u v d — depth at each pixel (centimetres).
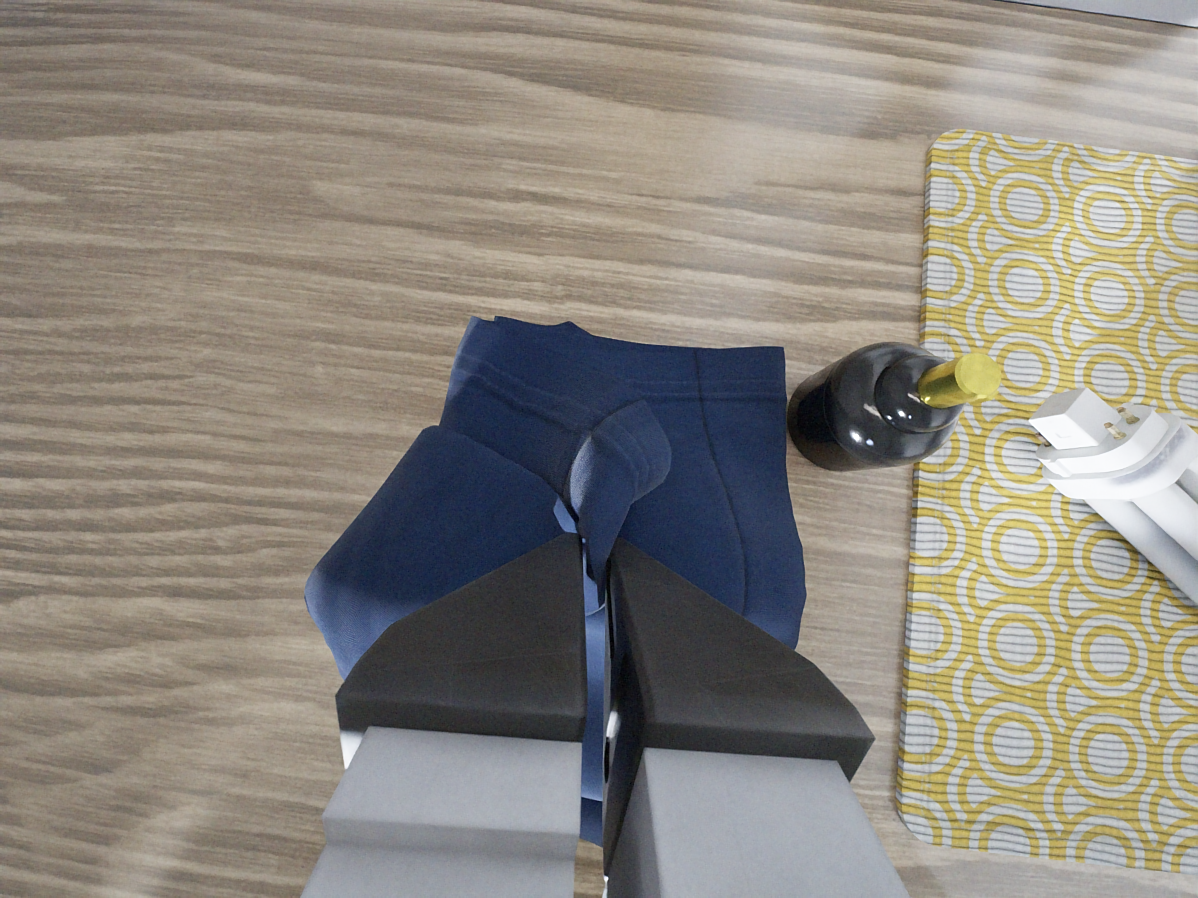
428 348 17.8
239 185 18.6
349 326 17.9
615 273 18.1
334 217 18.4
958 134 18.4
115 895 15.6
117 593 16.8
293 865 15.7
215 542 17.0
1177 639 16.1
